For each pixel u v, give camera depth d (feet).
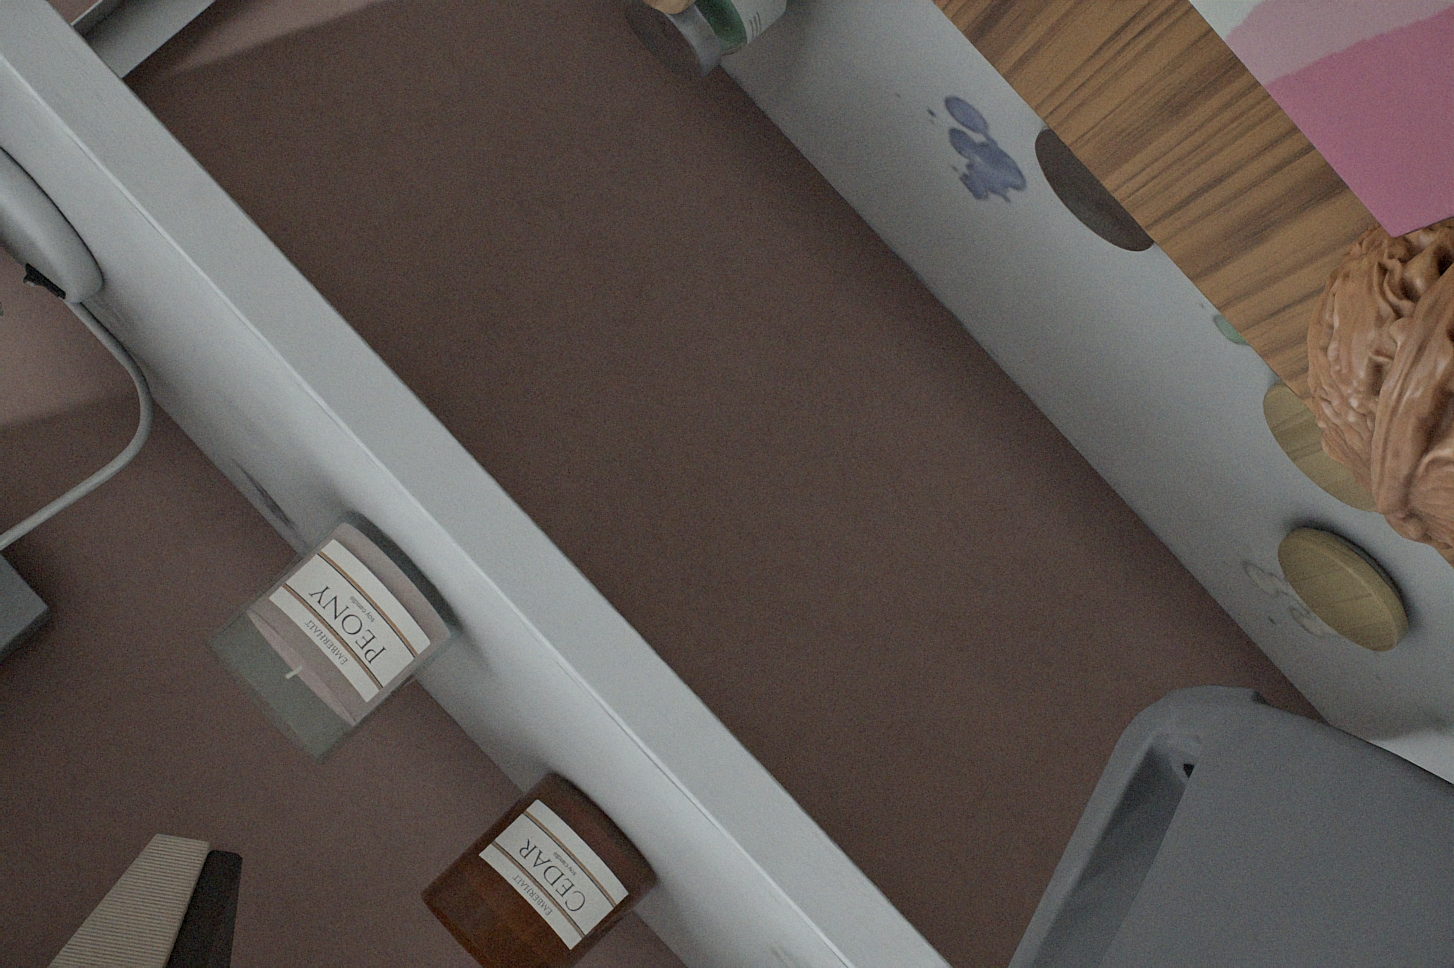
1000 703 5.423
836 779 5.338
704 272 5.434
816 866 3.801
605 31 5.466
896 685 5.388
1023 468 5.503
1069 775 5.429
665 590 5.327
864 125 5.072
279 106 5.318
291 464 4.369
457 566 3.867
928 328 5.506
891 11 4.633
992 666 5.431
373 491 3.953
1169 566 5.532
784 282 5.462
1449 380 0.931
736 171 5.477
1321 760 1.529
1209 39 1.125
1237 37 0.805
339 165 5.324
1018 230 4.885
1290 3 0.770
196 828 5.091
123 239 4.042
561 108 5.426
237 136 5.293
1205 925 1.531
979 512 5.472
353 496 4.124
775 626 5.358
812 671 5.359
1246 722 1.596
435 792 5.186
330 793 5.148
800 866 3.797
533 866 4.456
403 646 4.127
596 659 3.784
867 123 5.055
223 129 5.290
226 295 3.758
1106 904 1.693
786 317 5.453
